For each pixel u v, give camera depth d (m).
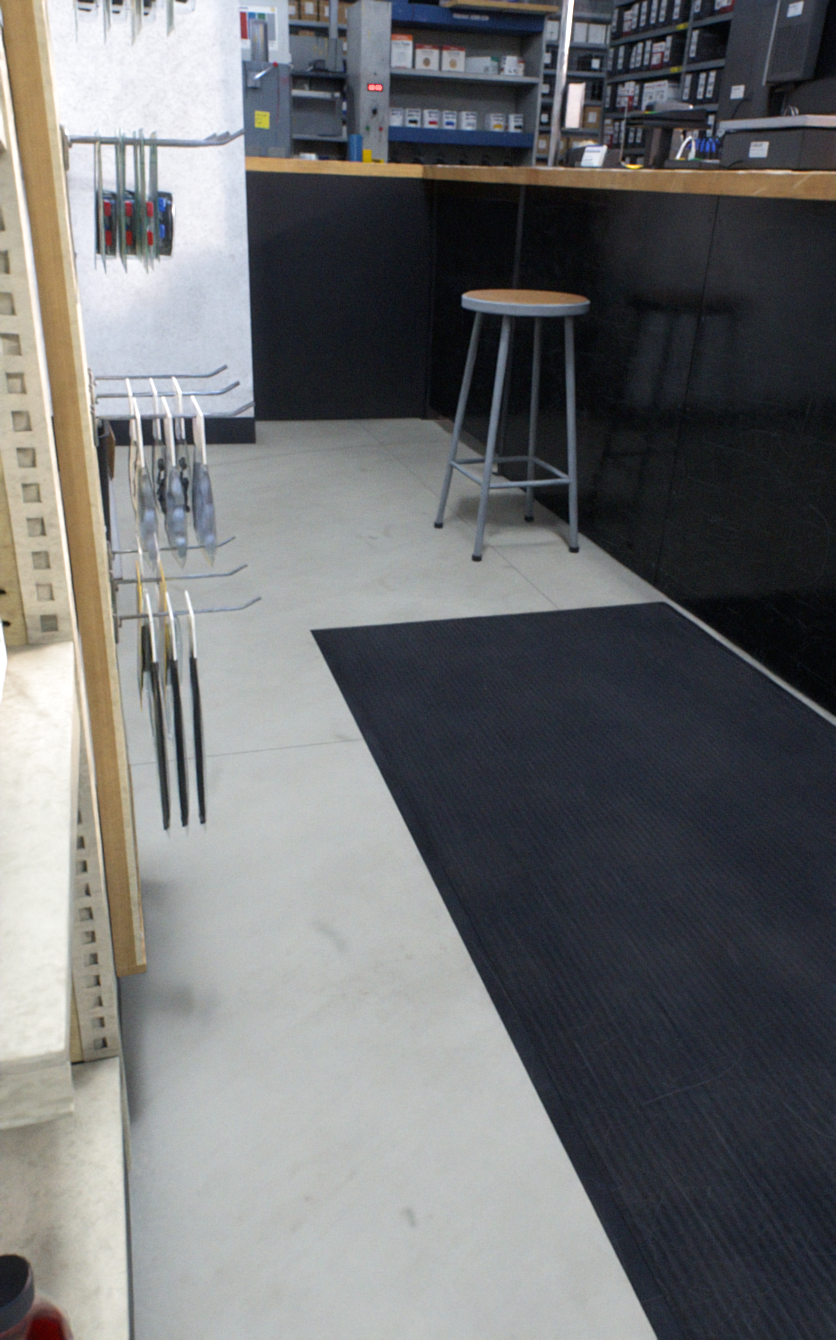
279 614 2.382
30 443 0.715
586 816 1.651
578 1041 1.221
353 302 4.105
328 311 4.093
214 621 2.330
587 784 1.739
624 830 1.620
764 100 2.520
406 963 1.339
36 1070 0.429
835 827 1.654
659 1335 0.925
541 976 1.317
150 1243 0.986
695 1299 0.950
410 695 2.014
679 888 1.493
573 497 2.800
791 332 2.038
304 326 4.092
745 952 1.375
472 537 2.954
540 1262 0.983
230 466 3.552
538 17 7.036
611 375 2.753
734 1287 0.962
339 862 1.528
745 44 2.635
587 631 2.338
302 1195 1.036
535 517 3.152
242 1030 1.227
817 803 1.716
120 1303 0.766
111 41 3.215
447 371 4.060
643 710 1.994
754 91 2.555
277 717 1.928
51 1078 0.432
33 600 0.763
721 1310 0.942
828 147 1.992
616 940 1.385
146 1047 1.200
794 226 2.005
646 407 2.592
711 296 2.287
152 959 1.331
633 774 1.775
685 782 1.758
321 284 4.042
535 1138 1.107
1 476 0.721
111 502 2.451
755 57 2.601
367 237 4.016
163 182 3.415
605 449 2.819
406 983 1.306
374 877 1.498
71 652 0.765
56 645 0.774
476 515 3.150
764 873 1.535
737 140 2.163
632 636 2.321
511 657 2.195
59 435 0.799
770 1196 1.048
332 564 2.704
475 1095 1.154
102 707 0.907
